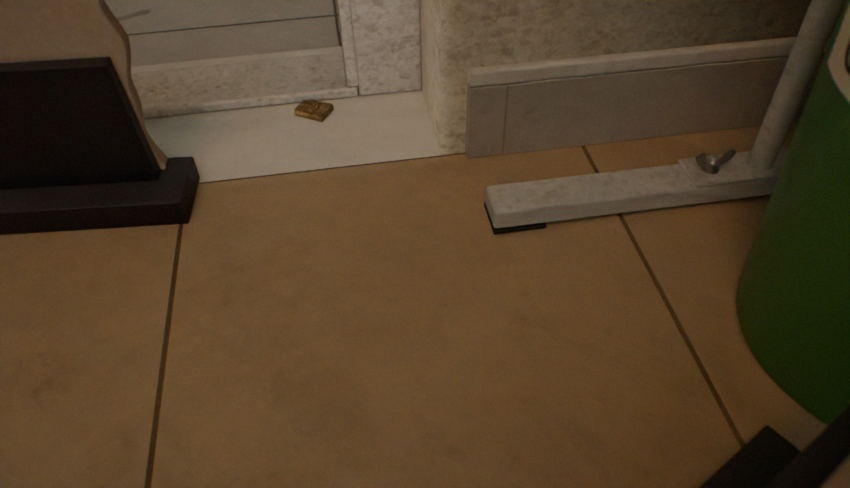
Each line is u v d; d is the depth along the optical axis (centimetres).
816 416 39.1
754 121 58.9
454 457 38.1
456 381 41.6
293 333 44.4
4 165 50.0
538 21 49.8
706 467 37.4
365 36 59.3
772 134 48.9
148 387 41.6
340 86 62.9
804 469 24.2
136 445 38.9
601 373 41.8
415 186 54.5
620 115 56.1
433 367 42.3
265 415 40.2
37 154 49.5
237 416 40.1
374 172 55.8
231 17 75.3
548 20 49.9
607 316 44.9
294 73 64.7
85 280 48.0
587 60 52.0
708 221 51.1
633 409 40.0
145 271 48.5
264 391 41.3
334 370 42.3
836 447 24.7
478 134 55.2
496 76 51.5
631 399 40.5
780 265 38.0
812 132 34.1
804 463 24.3
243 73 64.9
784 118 47.8
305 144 58.7
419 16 58.9
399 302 46.1
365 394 41.1
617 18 50.6
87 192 51.2
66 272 48.6
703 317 44.7
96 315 45.7
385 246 49.8
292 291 46.9
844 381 36.2
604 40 51.8
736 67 54.4
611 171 55.4
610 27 51.1
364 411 40.2
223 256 49.4
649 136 58.2
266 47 70.5
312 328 44.6
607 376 41.6
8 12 43.0
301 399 40.9
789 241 36.8
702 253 48.8
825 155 32.8
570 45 51.7
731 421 39.3
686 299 45.8
